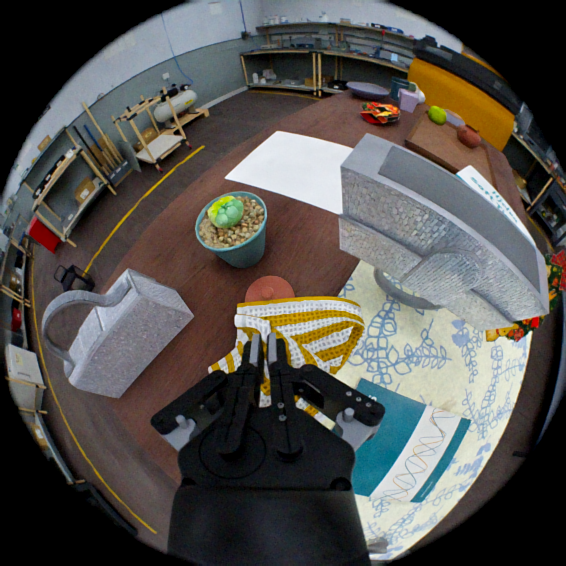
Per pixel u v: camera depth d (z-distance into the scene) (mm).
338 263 290
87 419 785
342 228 172
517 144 979
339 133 425
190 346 260
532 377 627
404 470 161
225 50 1576
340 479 57
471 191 106
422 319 246
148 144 1680
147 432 210
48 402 775
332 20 1073
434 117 457
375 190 118
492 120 513
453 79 487
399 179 109
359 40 1271
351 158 118
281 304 256
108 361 184
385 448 180
